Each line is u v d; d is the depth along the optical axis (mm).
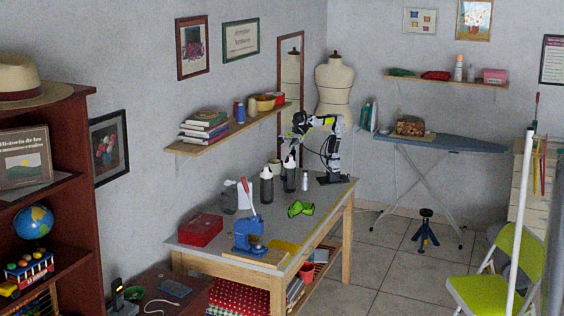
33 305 1803
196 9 2678
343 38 4477
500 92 4111
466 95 4210
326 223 2890
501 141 4191
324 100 4228
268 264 2400
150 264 2537
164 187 2579
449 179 4414
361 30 4405
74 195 1771
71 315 1904
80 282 1856
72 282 1872
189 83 2687
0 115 1369
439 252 4048
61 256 1759
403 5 4233
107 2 2100
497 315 2669
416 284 3626
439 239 4245
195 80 2735
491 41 4051
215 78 2915
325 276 3690
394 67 4372
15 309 1734
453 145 3999
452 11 4107
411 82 4348
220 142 2663
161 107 2493
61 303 1919
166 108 2529
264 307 2660
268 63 3518
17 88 1448
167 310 2209
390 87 4423
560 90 3951
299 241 2645
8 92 1438
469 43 4113
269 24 3472
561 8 3827
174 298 2289
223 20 2931
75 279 1862
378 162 4612
